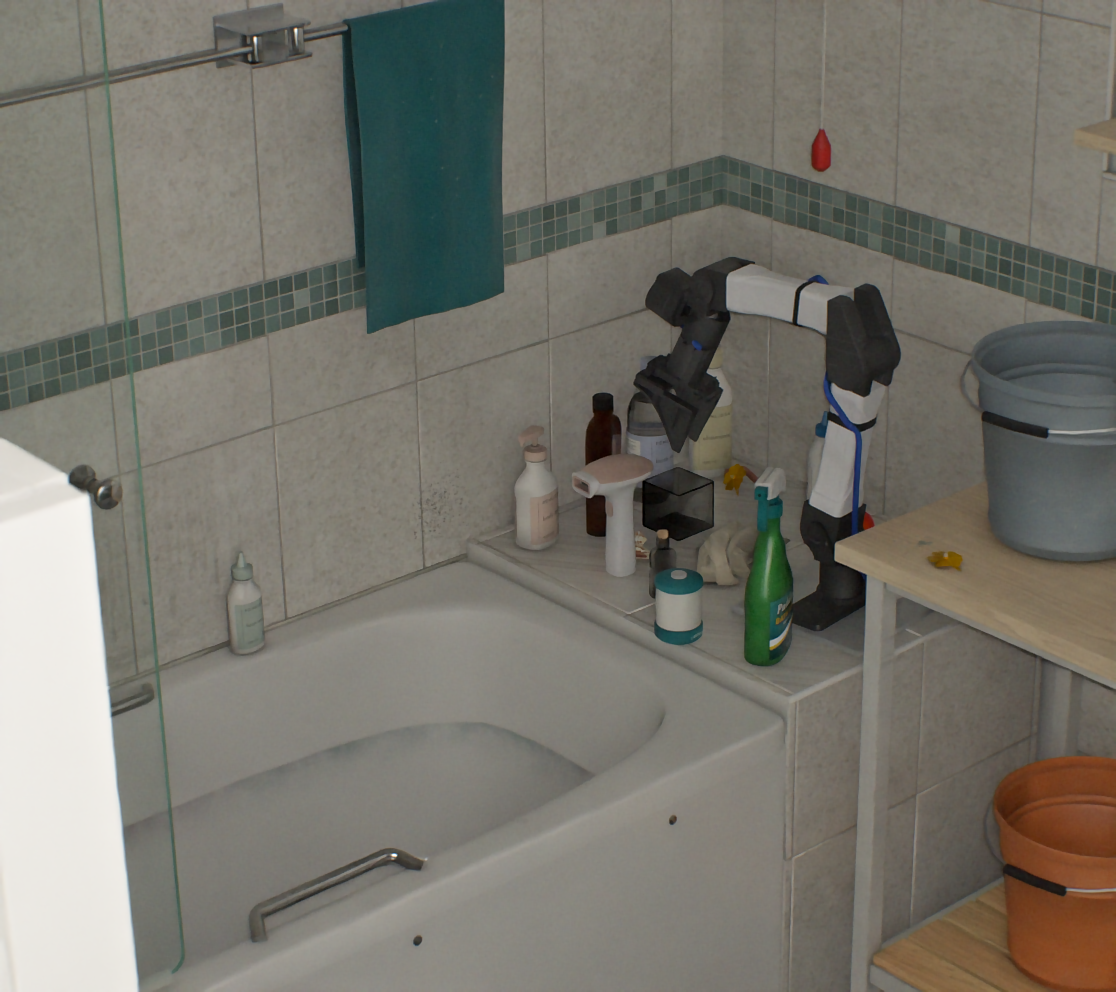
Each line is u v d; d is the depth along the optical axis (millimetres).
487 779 3846
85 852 1095
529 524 3883
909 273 3820
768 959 3608
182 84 3364
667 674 3587
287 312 3591
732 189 4062
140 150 3352
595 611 3740
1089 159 3500
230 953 2979
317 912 3055
